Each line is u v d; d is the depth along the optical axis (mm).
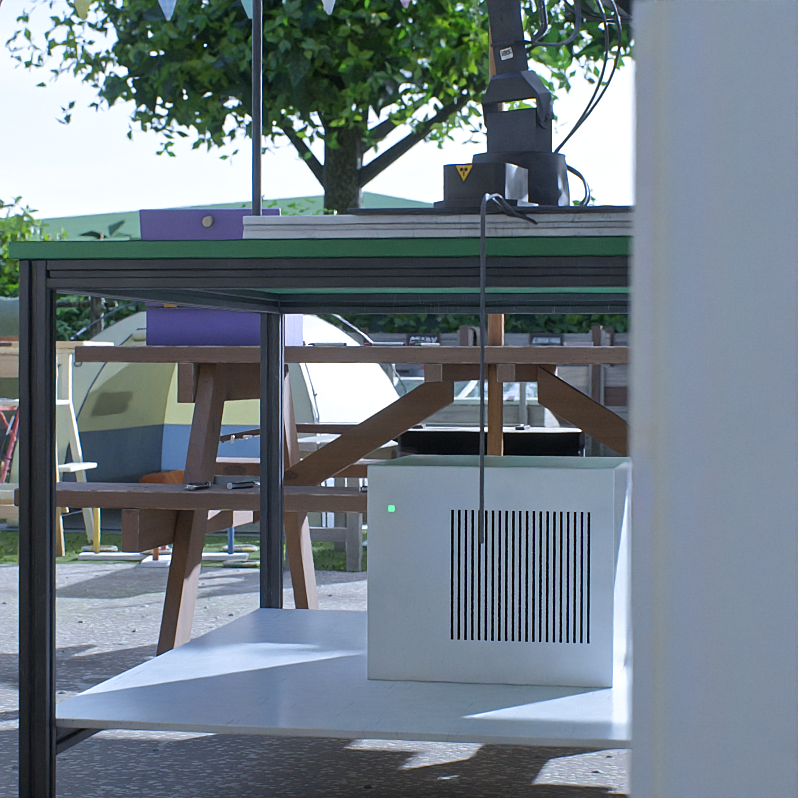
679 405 888
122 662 4642
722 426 877
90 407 9078
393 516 2926
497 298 3707
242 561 6906
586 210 2408
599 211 2422
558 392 4574
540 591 2887
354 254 2478
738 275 871
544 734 2508
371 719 2610
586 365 14289
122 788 3264
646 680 899
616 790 3262
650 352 896
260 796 3207
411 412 4646
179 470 9572
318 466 4694
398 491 2924
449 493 2910
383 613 2931
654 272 895
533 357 4240
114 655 4752
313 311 3772
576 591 2878
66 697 4152
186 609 4238
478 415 11220
